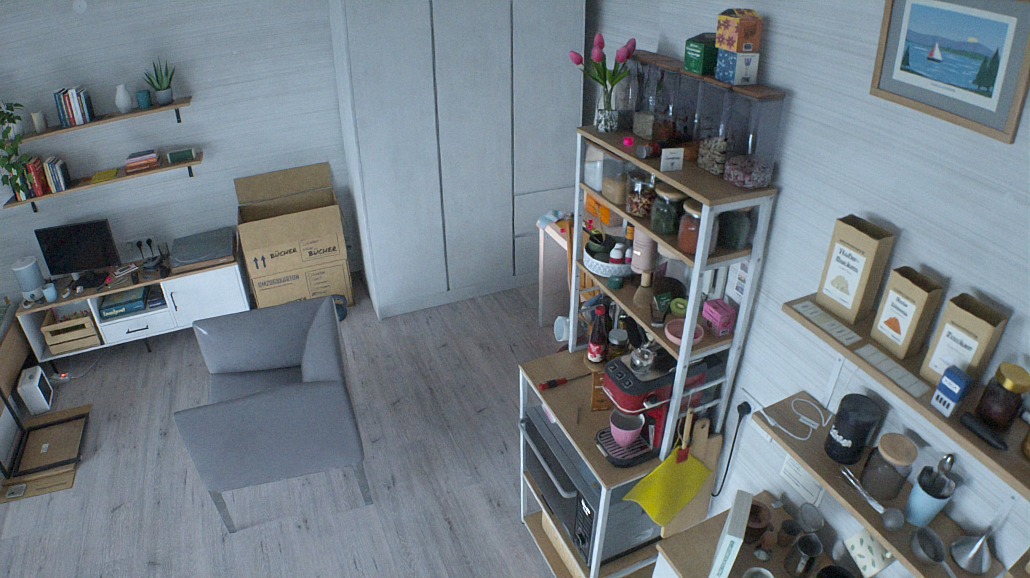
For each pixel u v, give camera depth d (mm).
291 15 3268
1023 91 728
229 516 2331
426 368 3421
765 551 1359
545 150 3742
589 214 3480
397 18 2975
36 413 2917
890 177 1030
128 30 2890
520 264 4090
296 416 2175
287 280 3696
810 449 1202
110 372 3312
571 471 1859
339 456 2345
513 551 2366
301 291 3775
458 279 3940
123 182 3280
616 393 1523
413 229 3629
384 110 3197
